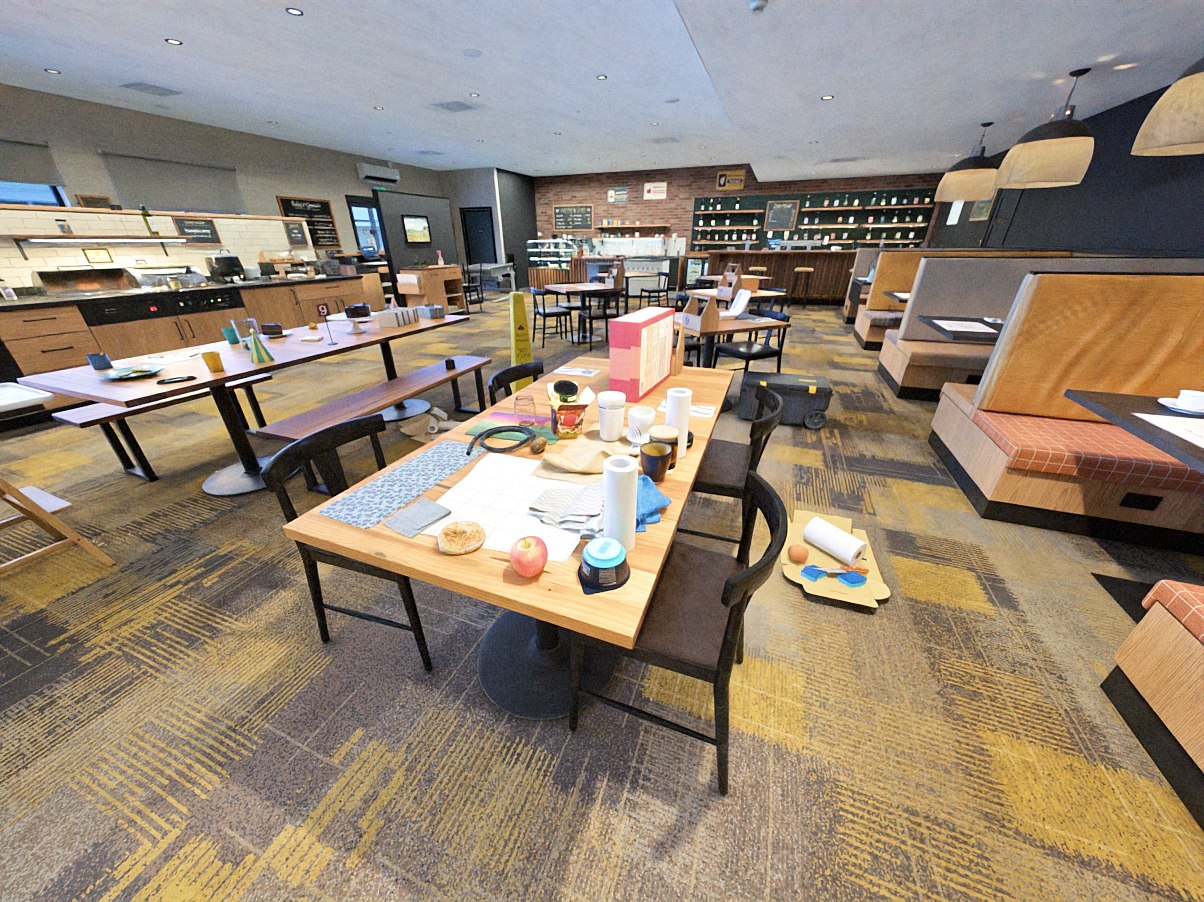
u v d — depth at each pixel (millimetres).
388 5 3411
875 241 10151
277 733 1285
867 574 1868
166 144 6513
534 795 1137
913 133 5854
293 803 1126
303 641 1578
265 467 1229
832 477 2631
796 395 3215
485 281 12445
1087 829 1071
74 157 5718
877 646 1544
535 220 13124
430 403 3864
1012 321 2247
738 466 1800
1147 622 1275
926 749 1235
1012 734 1272
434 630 1617
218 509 2356
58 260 3884
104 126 5918
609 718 1317
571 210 12649
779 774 1178
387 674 1455
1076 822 1083
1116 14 2770
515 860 1019
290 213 8206
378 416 1598
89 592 1808
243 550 2043
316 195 8654
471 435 1432
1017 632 1597
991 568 1904
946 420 2808
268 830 1076
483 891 972
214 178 7079
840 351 5534
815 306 9157
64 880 998
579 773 1183
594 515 967
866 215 10243
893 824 1079
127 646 1566
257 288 4703
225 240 5001
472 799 1130
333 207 9012
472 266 10140
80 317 3545
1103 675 1442
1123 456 1917
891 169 8962
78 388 1912
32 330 3329
